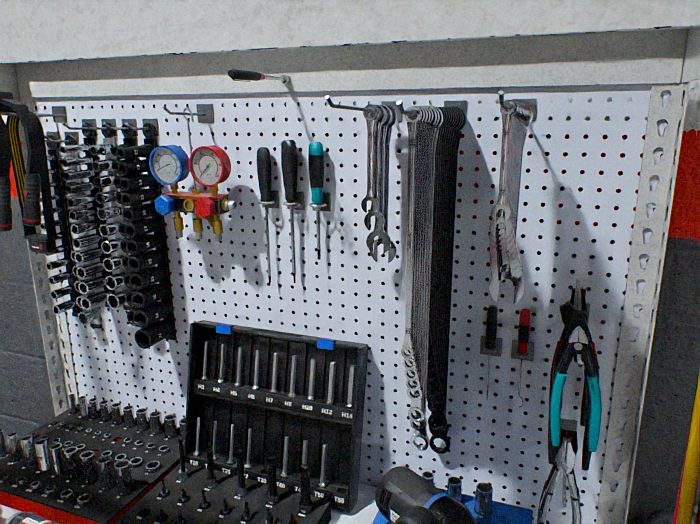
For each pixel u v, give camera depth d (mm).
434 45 840
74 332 1285
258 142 994
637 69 754
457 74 838
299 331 1062
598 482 922
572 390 900
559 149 819
